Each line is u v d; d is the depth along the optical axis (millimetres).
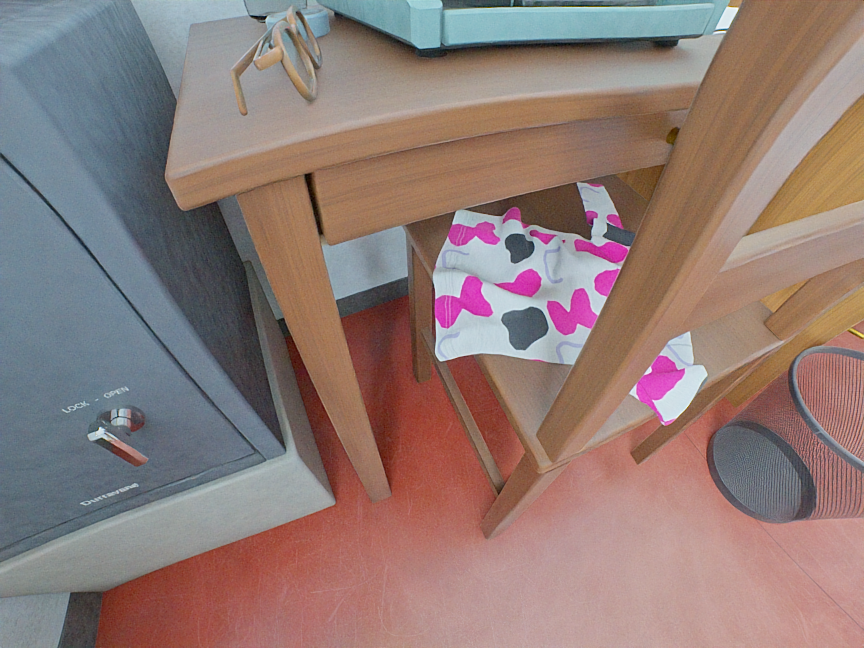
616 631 542
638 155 308
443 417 809
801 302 360
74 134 171
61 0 279
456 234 500
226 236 598
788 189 565
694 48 309
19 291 201
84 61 209
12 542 379
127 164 232
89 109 195
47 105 156
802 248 199
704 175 119
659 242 150
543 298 412
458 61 238
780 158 105
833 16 80
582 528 655
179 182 152
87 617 533
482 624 560
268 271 239
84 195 182
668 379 342
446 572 616
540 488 392
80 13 234
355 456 500
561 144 265
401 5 210
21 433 276
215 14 434
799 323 367
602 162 297
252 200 200
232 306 477
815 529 626
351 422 427
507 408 357
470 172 252
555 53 264
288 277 249
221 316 398
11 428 268
